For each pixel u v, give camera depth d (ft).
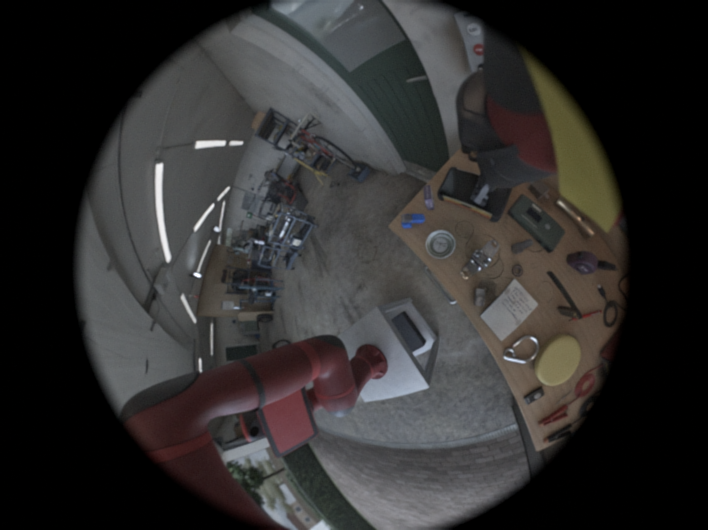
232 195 13.641
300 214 10.573
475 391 1.779
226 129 3.848
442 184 1.091
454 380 2.276
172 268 3.331
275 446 0.439
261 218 17.889
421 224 1.354
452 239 1.058
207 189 5.663
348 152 5.574
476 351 2.141
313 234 8.315
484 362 1.909
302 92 1.751
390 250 4.408
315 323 6.855
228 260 12.850
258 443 2.984
